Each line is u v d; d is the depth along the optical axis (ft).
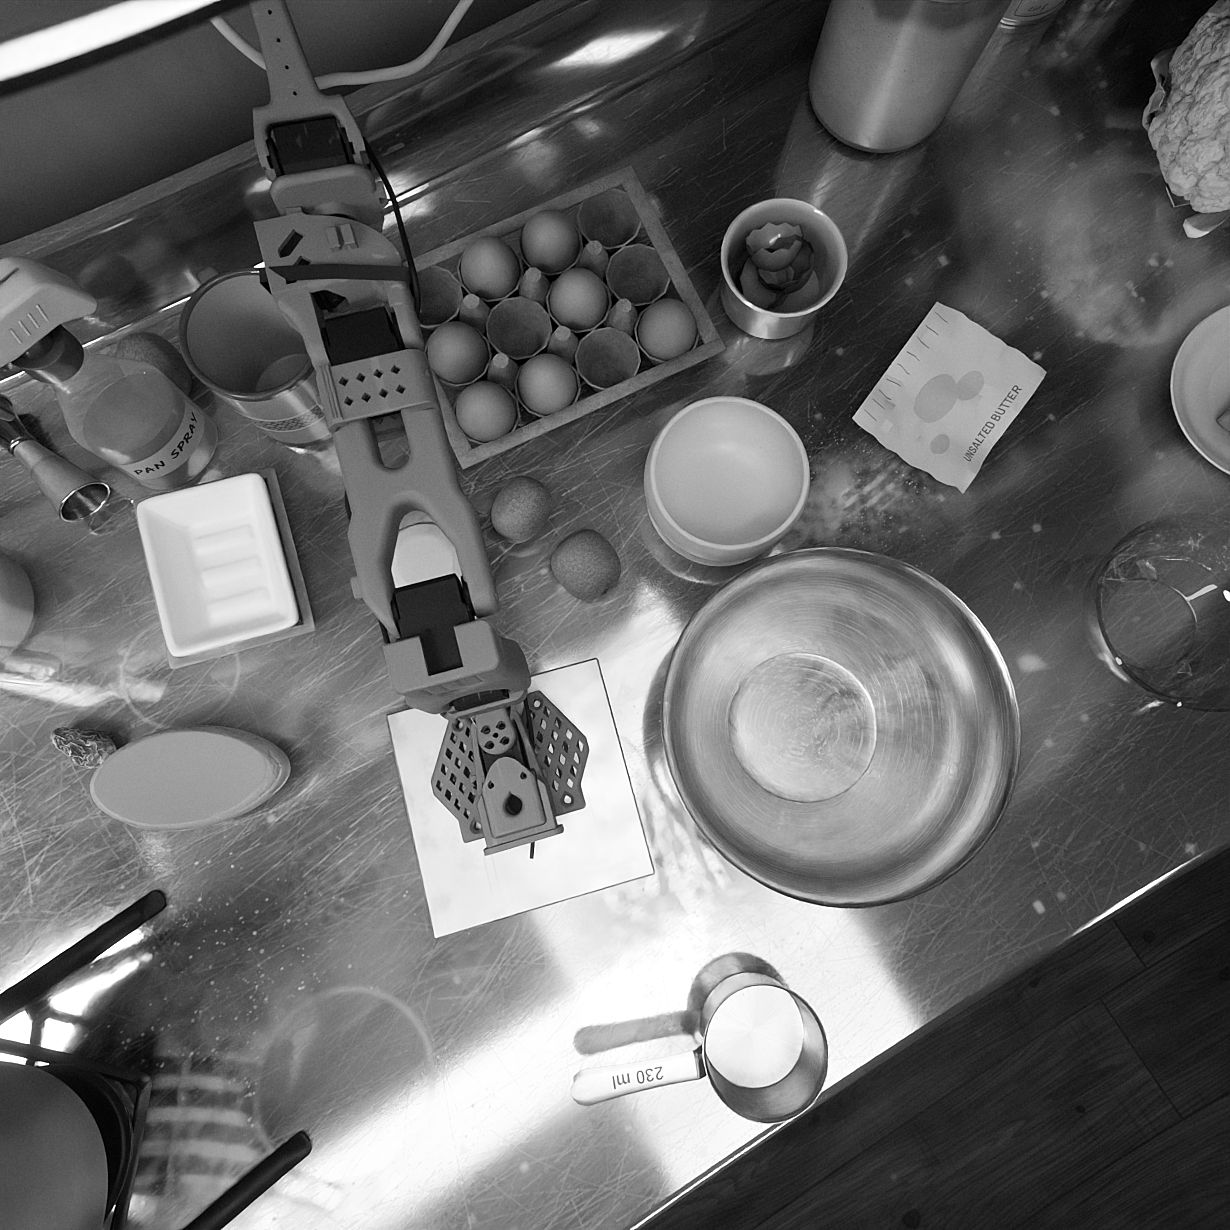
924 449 2.377
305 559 2.295
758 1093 2.079
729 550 2.137
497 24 2.197
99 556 2.280
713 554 2.161
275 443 2.344
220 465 2.330
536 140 2.515
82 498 2.291
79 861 2.156
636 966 2.151
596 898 2.174
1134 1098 4.935
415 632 1.410
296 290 1.477
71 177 2.117
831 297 2.283
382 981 2.129
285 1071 2.092
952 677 2.116
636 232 2.363
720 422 2.319
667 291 2.452
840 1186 4.811
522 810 1.920
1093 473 2.398
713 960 2.159
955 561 2.346
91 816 2.174
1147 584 2.350
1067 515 2.376
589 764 2.171
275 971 2.126
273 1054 2.097
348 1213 2.049
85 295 1.730
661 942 2.162
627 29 2.372
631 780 2.224
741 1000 2.140
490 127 2.412
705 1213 4.769
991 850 2.223
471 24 2.299
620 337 2.329
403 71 1.870
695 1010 2.139
